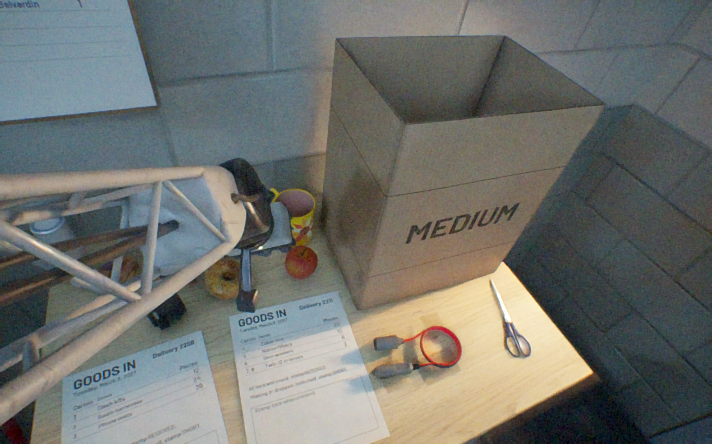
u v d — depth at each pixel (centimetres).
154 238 21.8
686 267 124.7
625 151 134.6
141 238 26.7
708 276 119.5
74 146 64.2
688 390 132.3
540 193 65.7
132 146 68.3
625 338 149.9
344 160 64.8
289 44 66.6
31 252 14.2
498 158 54.1
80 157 65.9
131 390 58.9
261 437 56.6
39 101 52.1
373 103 49.7
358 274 68.7
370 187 55.9
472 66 71.6
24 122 53.2
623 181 137.6
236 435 56.6
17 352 18.5
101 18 48.5
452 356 69.4
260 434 56.9
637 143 130.4
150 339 65.0
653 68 117.6
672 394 137.7
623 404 156.9
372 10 68.2
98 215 75.6
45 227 59.5
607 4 90.2
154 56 59.3
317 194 95.1
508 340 73.0
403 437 59.1
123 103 56.6
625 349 150.8
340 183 69.0
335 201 74.1
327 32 67.8
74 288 69.8
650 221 131.9
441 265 72.2
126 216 30.8
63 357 13.5
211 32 60.1
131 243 25.5
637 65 113.0
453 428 60.8
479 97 78.2
